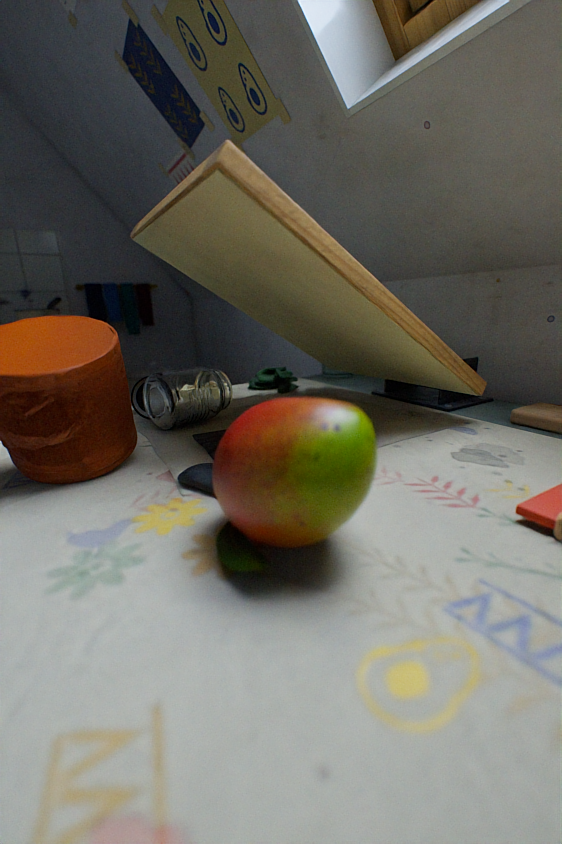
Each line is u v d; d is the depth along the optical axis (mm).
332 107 659
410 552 278
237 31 663
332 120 678
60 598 245
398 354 527
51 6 940
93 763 154
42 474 397
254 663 195
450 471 408
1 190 1590
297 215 338
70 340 384
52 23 990
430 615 221
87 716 172
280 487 227
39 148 1620
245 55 689
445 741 158
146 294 1880
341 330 539
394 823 133
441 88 530
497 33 449
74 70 1092
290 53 633
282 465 226
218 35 694
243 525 254
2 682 190
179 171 1139
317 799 140
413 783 144
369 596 237
